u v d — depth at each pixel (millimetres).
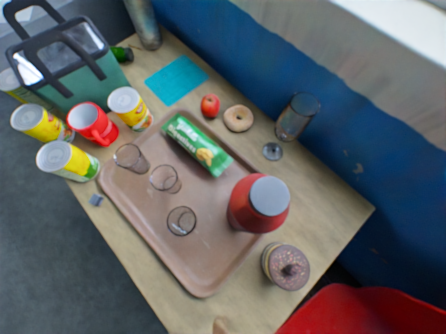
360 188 535
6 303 1025
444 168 338
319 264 439
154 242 440
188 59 636
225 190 492
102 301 1025
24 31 424
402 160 387
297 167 515
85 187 501
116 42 953
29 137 1343
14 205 1192
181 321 406
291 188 497
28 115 457
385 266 716
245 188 259
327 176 506
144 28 579
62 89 435
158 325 990
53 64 500
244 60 545
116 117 568
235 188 283
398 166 402
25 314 1009
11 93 490
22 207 1188
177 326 404
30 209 1184
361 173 495
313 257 444
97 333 981
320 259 443
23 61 457
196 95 592
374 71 320
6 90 479
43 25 730
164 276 434
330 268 1069
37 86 401
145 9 537
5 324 995
